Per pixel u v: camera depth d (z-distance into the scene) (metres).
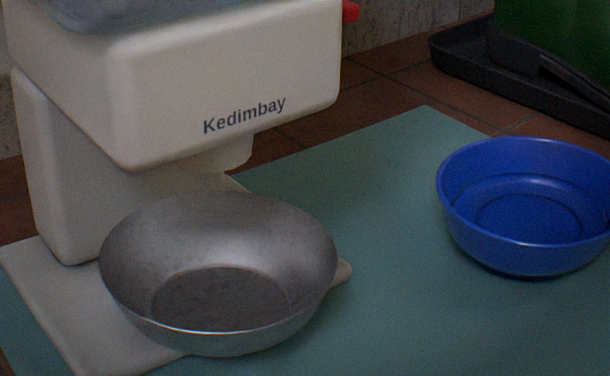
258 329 0.325
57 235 0.415
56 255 0.424
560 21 0.674
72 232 0.416
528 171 0.506
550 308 0.398
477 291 0.421
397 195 0.529
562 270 0.399
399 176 0.554
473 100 0.680
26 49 0.376
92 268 0.427
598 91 0.640
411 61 0.768
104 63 0.291
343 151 0.592
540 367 0.351
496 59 0.740
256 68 0.326
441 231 0.484
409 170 0.562
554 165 0.499
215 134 0.322
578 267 0.403
